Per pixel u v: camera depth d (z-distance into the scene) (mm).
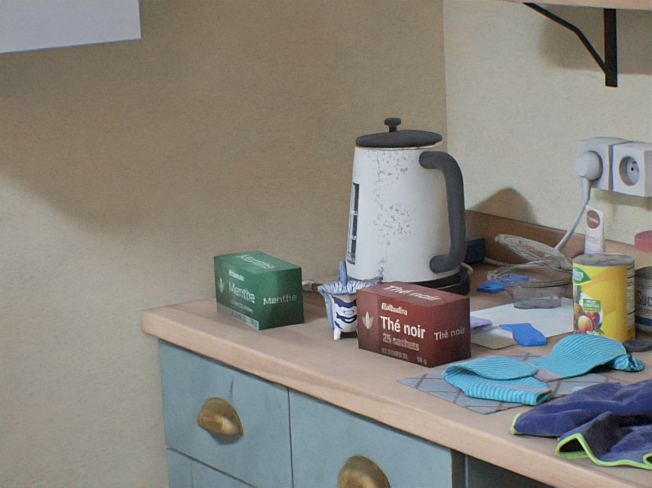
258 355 2354
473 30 2774
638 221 2539
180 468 2618
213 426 2467
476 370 2165
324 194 2758
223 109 2642
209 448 2539
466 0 2777
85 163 2536
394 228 2545
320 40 2714
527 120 2702
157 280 2624
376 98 2783
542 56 2653
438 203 2561
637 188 2464
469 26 2780
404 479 2161
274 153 2700
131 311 2609
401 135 2566
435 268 2547
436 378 2195
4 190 2476
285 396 2353
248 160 2677
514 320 2454
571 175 2640
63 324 2553
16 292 2507
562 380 2164
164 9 2567
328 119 2742
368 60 2765
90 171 2542
